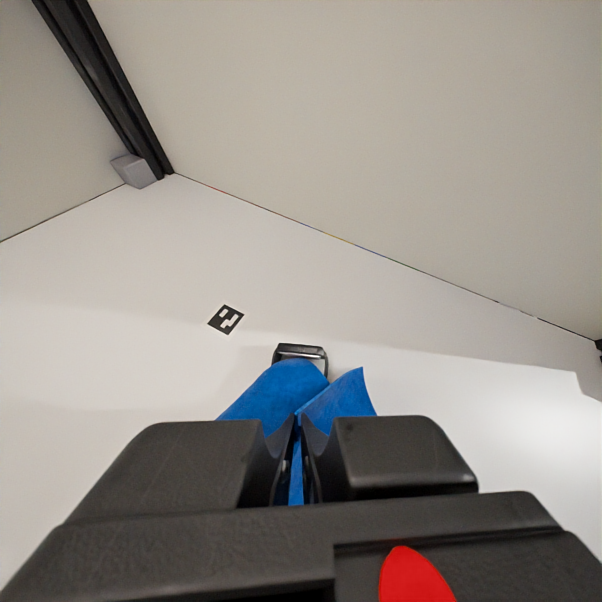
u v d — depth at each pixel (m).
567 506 0.165
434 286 0.282
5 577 0.121
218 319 0.223
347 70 0.169
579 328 0.254
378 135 0.193
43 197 0.267
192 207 0.322
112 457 0.154
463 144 0.172
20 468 0.146
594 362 0.241
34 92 0.229
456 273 0.272
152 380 0.185
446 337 0.240
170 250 0.270
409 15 0.135
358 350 0.220
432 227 0.238
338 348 0.219
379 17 0.141
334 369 0.206
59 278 0.232
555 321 0.261
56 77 0.238
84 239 0.266
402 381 0.207
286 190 0.291
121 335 0.204
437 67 0.147
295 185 0.277
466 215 0.213
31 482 0.143
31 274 0.231
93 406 0.170
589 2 0.108
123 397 0.176
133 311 0.219
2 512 0.134
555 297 0.237
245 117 0.236
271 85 0.200
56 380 0.178
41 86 0.231
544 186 0.170
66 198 0.286
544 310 0.256
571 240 0.190
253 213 0.329
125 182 0.334
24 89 0.223
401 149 0.194
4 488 0.140
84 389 0.176
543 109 0.140
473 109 0.155
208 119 0.259
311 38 0.164
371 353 0.220
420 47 0.143
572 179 0.160
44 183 0.262
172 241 0.279
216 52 0.200
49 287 0.225
